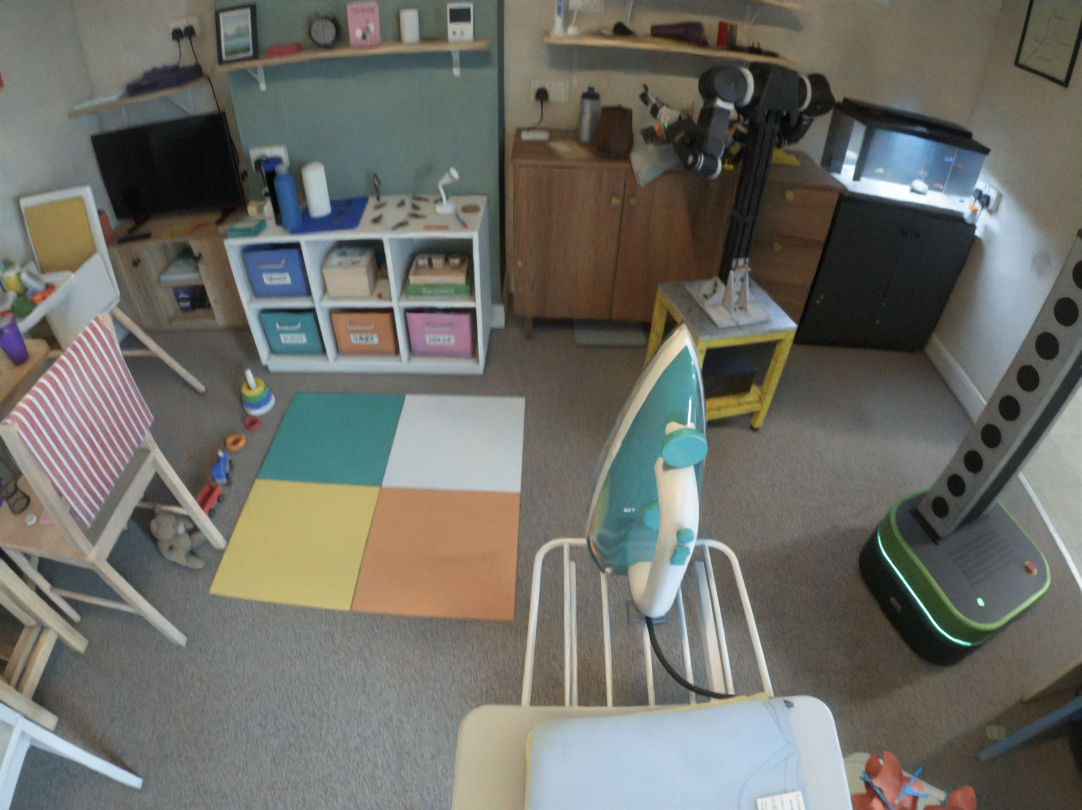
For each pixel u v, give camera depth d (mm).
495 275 2318
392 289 1959
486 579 1574
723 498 1811
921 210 1953
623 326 2479
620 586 1571
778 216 1958
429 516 1731
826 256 2119
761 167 1473
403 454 1918
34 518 1093
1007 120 1743
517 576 1590
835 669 1360
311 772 1146
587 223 2013
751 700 440
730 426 2062
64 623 1218
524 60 1982
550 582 1578
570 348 2387
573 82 2036
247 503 1731
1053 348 949
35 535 1065
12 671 1039
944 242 2027
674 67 1981
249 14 1512
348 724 1246
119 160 2011
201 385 2113
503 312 2424
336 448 1928
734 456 1951
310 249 1878
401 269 2027
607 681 515
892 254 2089
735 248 1646
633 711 483
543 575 1595
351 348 2191
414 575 1574
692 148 1397
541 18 1869
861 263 2129
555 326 2504
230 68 1574
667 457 446
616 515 596
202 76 1935
